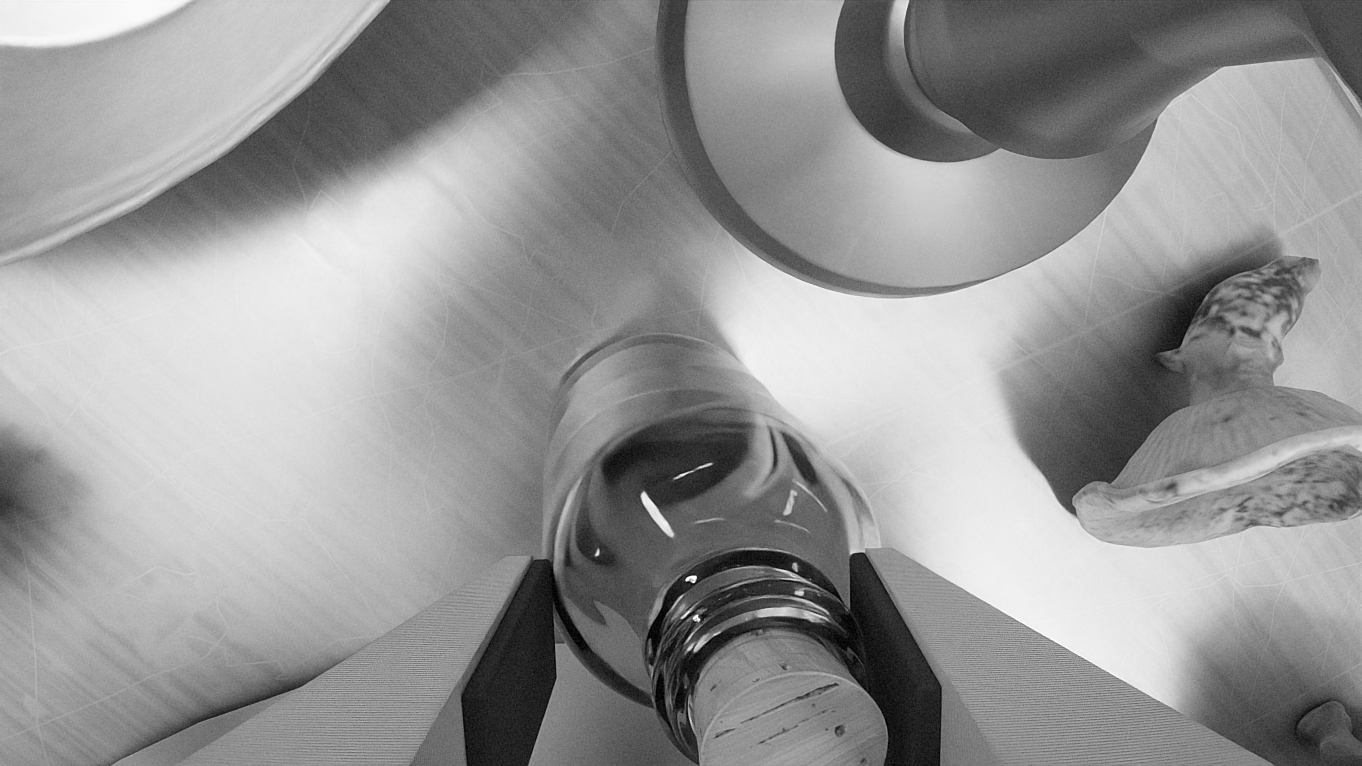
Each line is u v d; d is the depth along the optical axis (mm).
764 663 74
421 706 67
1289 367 184
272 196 154
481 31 152
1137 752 56
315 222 156
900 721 77
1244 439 141
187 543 165
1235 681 201
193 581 167
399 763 59
